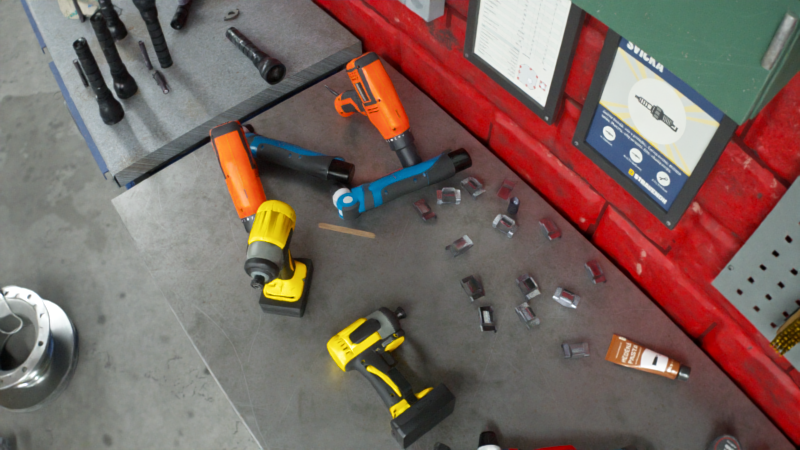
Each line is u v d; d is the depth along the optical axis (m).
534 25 0.928
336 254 1.092
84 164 2.383
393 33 1.335
